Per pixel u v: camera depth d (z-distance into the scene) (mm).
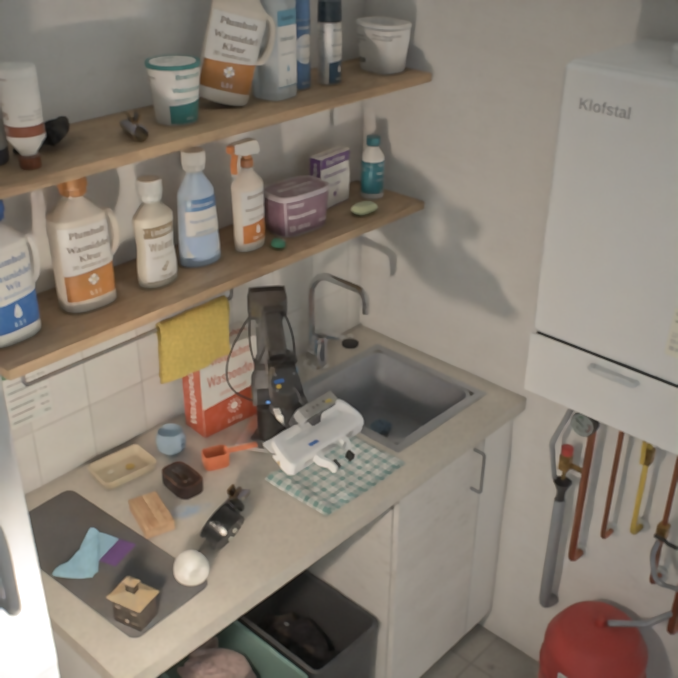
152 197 1913
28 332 1791
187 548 1969
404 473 2206
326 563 2560
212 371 2256
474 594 2777
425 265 2594
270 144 2335
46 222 1816
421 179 2493
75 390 2129
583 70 1703
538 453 2551
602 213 1779
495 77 2221
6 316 1738
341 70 2198
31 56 1784
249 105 2029
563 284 1898
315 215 2279
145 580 1878
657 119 1637
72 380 2113
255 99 2074
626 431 1917
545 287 1932
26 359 1728
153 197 1913
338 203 2457
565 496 2539
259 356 2192
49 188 1910
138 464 2219
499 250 2397
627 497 2394
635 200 1722
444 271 2553
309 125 2416
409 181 2525
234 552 1960
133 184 2063
